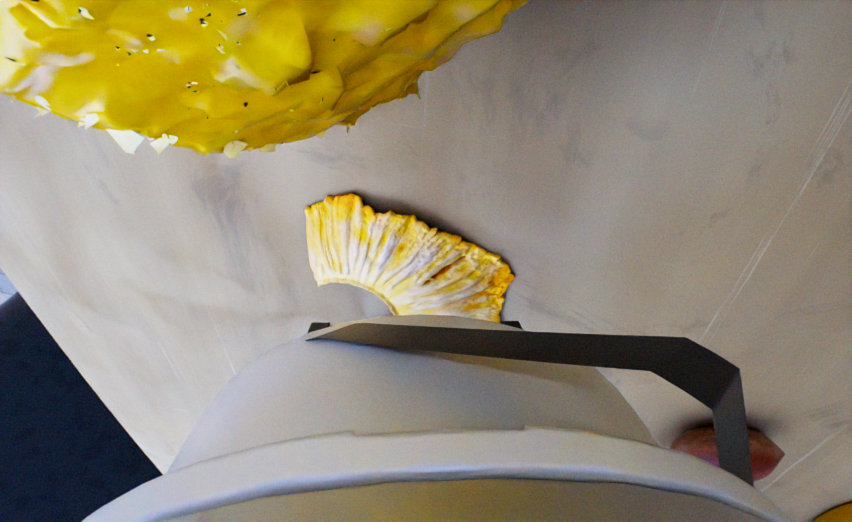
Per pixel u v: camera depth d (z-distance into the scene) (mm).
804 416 161
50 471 735
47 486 723
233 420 55
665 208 116
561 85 101
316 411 52
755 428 170
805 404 157
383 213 132
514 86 103
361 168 123
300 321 170
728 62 90
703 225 117
